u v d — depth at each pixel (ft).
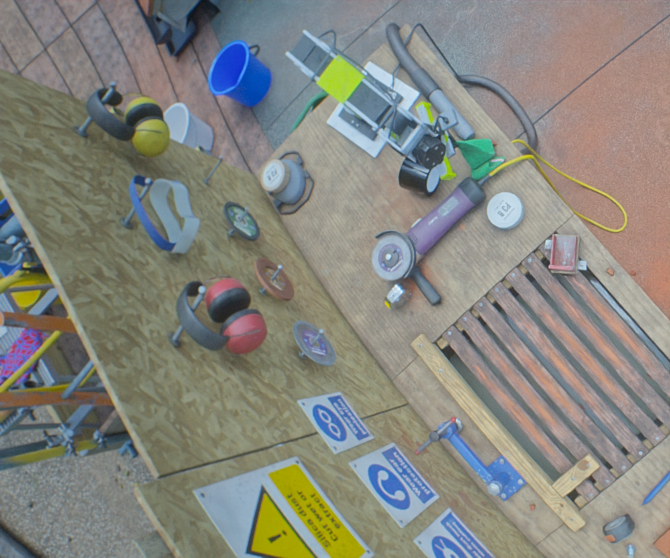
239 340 2.426
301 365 3.287
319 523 2.297
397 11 7.493
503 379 4.967
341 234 4.513
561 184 7.229
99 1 7.673
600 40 7.414
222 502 1.754
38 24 7.634
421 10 7.488
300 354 3.347
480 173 4.457
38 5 7.677
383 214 4.528
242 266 3.359
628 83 7.360
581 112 7.322
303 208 4.536
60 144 2.006
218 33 7.533
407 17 7.480
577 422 4.368
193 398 2.037
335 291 4.467
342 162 4.574
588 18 7.449
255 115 7.352
